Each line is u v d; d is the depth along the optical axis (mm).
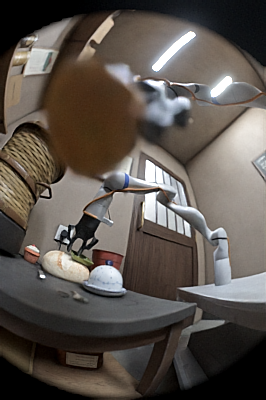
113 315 111
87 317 87
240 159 946
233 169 1057
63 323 66
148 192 512
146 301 219
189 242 1057
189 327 526
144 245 787
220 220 1096
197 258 1011
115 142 51
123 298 234
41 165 301
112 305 160
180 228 4630
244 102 97
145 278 662
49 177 363
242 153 910
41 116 853
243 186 876
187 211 543
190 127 1495
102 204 406
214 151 1455
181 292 441
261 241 499
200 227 519
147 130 56
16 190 222
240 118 854
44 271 280
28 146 243
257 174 680
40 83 525
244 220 778
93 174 68
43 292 112
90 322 81
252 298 54
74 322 73
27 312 51
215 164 1396
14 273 113
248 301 55
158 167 1479
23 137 230
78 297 154
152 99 74
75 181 735
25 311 50
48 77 538
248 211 753
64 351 92
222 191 1183
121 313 124
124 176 434
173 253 888
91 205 402
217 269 390
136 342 96
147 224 879
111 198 429
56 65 435
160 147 1943
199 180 1660
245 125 785
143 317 112
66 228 563
